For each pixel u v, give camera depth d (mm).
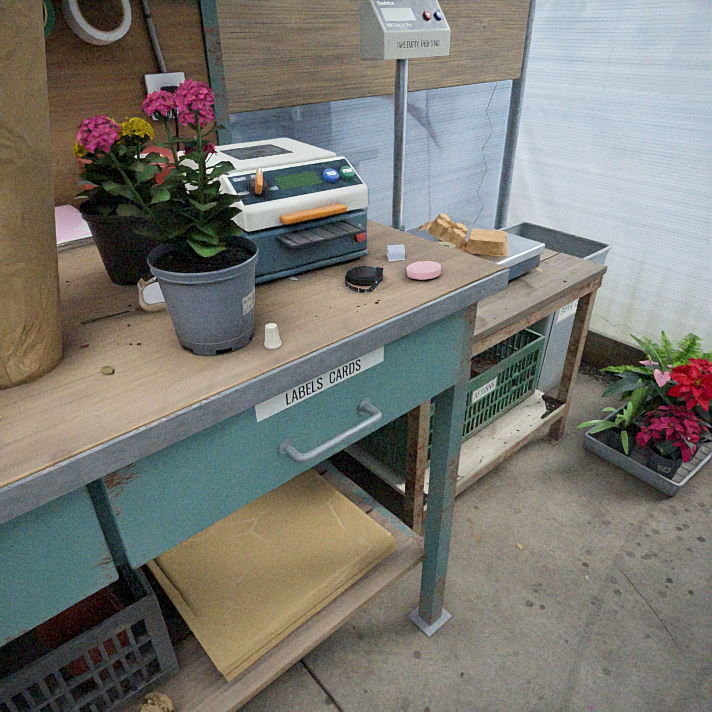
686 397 1599
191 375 599
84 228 968
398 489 1476
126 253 766
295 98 1425
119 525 568
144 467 560
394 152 1490
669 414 1687
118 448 515
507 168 2185
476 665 1231
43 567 528
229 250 631
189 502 619
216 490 639
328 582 1084
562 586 1398
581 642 1273
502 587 1397
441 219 1464
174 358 629
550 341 1915
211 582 1087
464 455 1579
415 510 1393
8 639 534
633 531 1544
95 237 764
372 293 770
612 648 1260
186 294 581
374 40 1279
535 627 1305
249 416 628
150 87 1114
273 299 757
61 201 1097
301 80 1416
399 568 1165
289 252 791
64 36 996
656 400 1758
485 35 1784
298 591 1069
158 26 1089
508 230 2087
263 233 757
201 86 487
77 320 710
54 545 527
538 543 1512
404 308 730
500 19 1800
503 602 1361
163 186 566
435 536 1152
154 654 925
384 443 1515
